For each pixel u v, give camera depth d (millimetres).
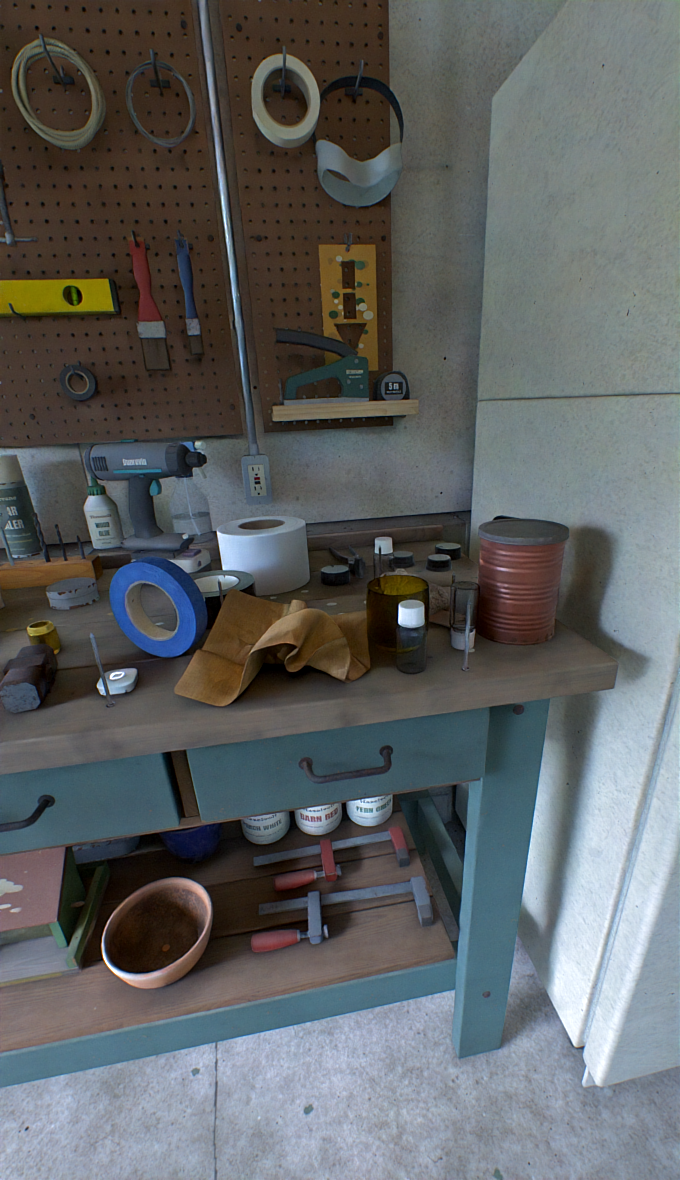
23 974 878
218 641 640
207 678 553
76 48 800
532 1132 863
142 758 561
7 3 768
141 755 560
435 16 877
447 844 1142
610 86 570
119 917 916
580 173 636
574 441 712
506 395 888
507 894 792
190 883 964
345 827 1178
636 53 529
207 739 527
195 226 916
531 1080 930
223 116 881
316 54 853
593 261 632
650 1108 884
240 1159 848
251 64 844
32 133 830
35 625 664
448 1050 981
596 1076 836
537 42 690
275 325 999
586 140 619
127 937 921
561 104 656
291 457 1125
